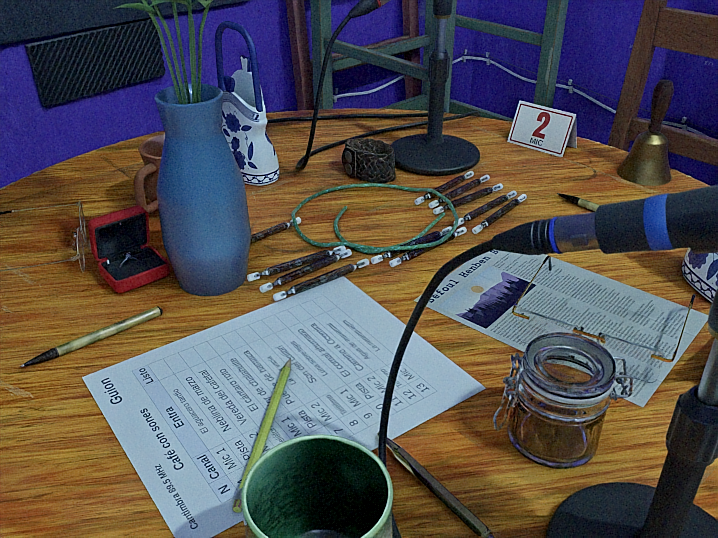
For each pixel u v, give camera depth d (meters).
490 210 0.888
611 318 0.697
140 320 0.688
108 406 0.595
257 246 0.816
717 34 1.238
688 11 1.263
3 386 0.617
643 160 0.944
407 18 1.894
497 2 2.097
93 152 1.043
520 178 0.966
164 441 0.562
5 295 0.734
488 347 0.661
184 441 0.562
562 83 2.030
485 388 0.613
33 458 0.548
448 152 0.990
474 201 0.909
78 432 0.571
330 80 1.671
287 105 1.826
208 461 0.544
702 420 0.378
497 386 0.616
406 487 0.524
